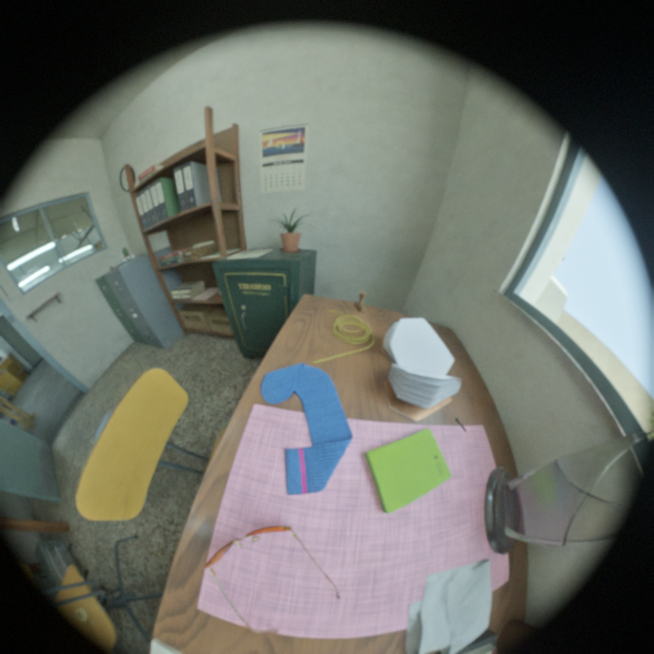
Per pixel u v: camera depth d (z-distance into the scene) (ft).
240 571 0.338
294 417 0.892
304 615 0.210
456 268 1.677
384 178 1.694
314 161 1.682
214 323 4.582
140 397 0.738
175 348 4.709
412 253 2.727
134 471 0.611
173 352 4.569
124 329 4.369
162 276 3.445
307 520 0.537
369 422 0.886
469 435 0.789
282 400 0.955
